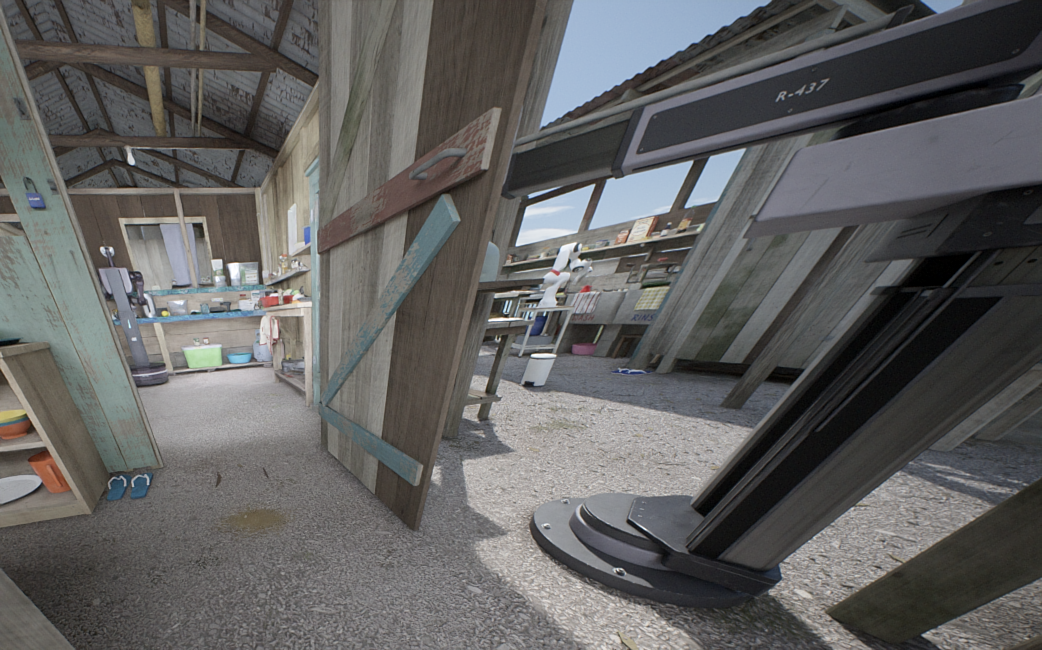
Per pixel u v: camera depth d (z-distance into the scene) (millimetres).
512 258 4928
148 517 1290
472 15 538
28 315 1210
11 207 3786
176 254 4414
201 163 4024
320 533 1126
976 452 1329
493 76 527
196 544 1116
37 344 1175
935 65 435
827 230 2011
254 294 4412
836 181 436
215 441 2032
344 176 1011
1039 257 400
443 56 604
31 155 992
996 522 554
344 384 1348
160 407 2930
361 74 805
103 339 1308
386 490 1192
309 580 933
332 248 1191
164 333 4620
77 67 2668
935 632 687
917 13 1989
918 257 518
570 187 4136
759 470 635
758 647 682
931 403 482
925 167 396
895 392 497
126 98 3114
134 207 4025
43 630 303
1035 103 348
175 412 2736
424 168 629
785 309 2212
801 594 789
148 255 6481
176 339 4698
